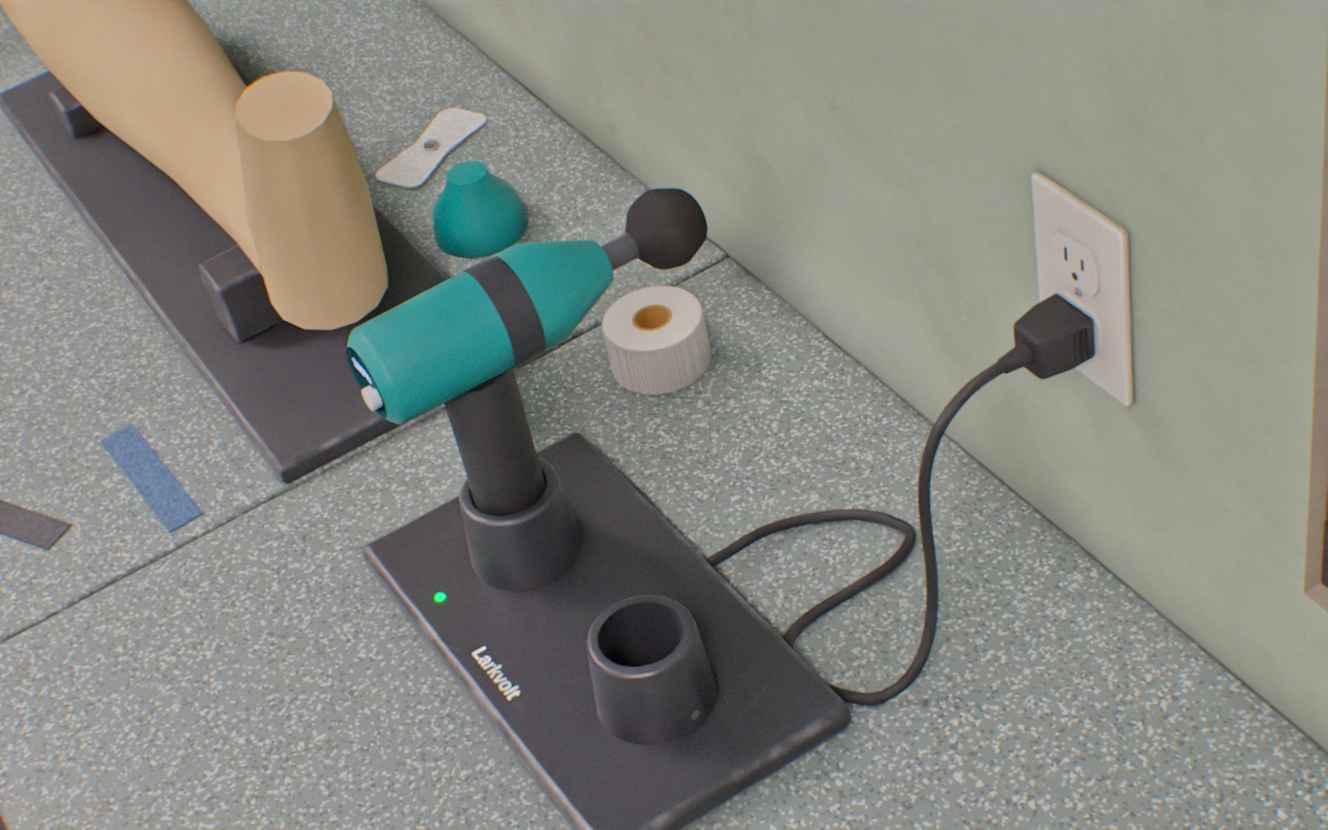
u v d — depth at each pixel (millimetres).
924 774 1142
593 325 1473
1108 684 1166
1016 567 1241
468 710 1230
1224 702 1144
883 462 1324
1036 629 1204
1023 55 1051
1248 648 1133
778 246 1426
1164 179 996
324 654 1281
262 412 1435
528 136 1656
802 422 1363
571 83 1619
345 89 1752
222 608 1325
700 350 1402
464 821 1170
